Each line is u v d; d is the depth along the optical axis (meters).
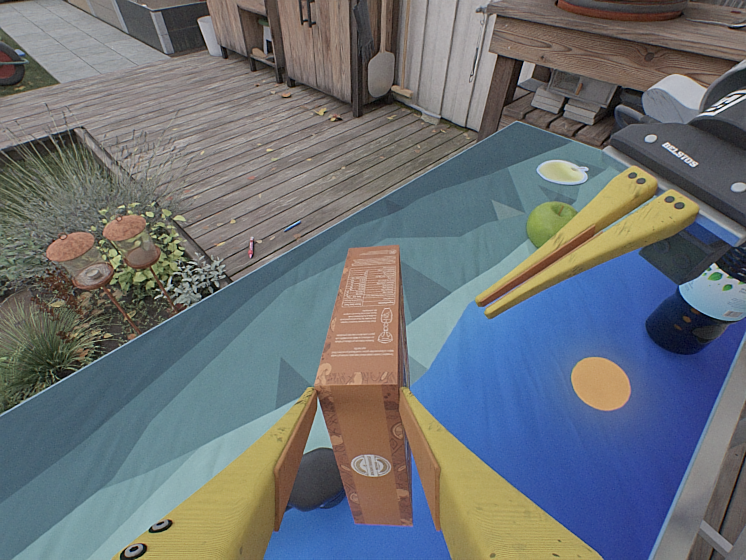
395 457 0.185
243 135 2.657
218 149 2.517
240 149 2.515
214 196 2.136
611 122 1.566
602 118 1.593
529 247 0.582
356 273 0.234
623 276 0.538
